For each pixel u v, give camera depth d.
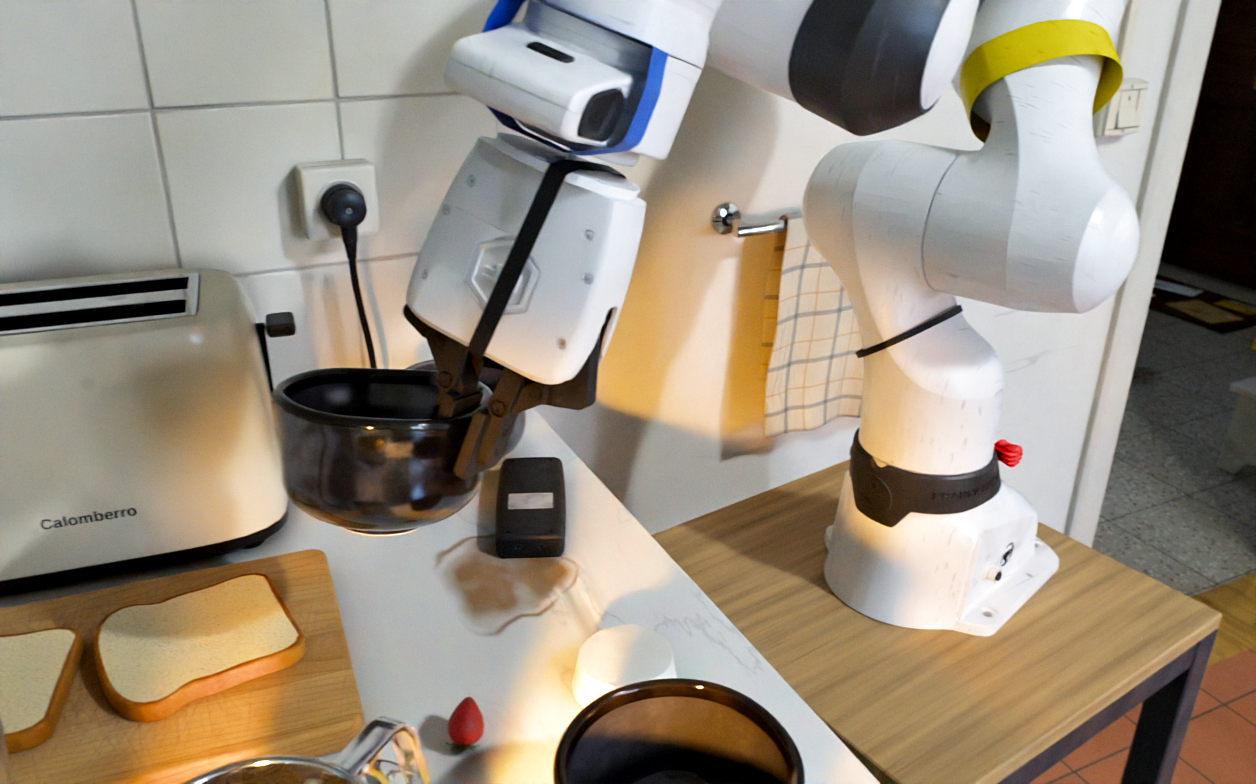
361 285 0.989
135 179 0.868
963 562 0.831
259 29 0.866
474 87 0.420
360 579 0.762
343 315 0.993
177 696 0.602
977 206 0.717
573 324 0.486
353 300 0.992
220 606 0.676
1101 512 2.593
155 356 0.708
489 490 0.883
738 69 0.525
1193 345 3.652
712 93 1.084
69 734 0.586
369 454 0.518
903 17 0.459
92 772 0.560
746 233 1.096
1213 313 3.939
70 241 0.864
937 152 0.763
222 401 0.739
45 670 0.617
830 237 0.805
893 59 0.467
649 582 0.761
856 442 0.862
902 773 0.707
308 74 0.896
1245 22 4.039
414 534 0.818
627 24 0.442
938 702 0.772
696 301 1.177
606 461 1.207
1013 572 0.912
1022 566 0.922
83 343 0.691
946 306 0.827
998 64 0.736
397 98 0.938
